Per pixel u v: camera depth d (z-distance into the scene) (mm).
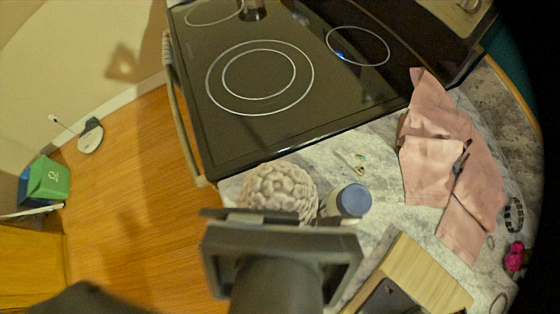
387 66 337
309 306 81
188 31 515
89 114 1751
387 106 305
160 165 1474
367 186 280
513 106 160
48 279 1034
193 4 586
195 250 1200
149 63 1554
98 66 1367
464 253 195
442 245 215
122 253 1295
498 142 220
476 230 198
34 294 857
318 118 330
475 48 172
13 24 661
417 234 234
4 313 576
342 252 99
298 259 105
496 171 197
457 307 162
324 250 102
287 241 112
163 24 1283
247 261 113
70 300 50
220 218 136
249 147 339
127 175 1517
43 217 1626
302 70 374
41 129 1602
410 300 189
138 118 1711
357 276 240
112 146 1673
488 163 209
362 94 328
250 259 112
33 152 1752
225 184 332
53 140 1805
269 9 479
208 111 386
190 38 497
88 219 1466
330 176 299
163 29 1321
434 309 176
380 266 227
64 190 1575
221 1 552
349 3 429
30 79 1117
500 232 176
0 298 597
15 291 729
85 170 1665
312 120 332
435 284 191
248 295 90
